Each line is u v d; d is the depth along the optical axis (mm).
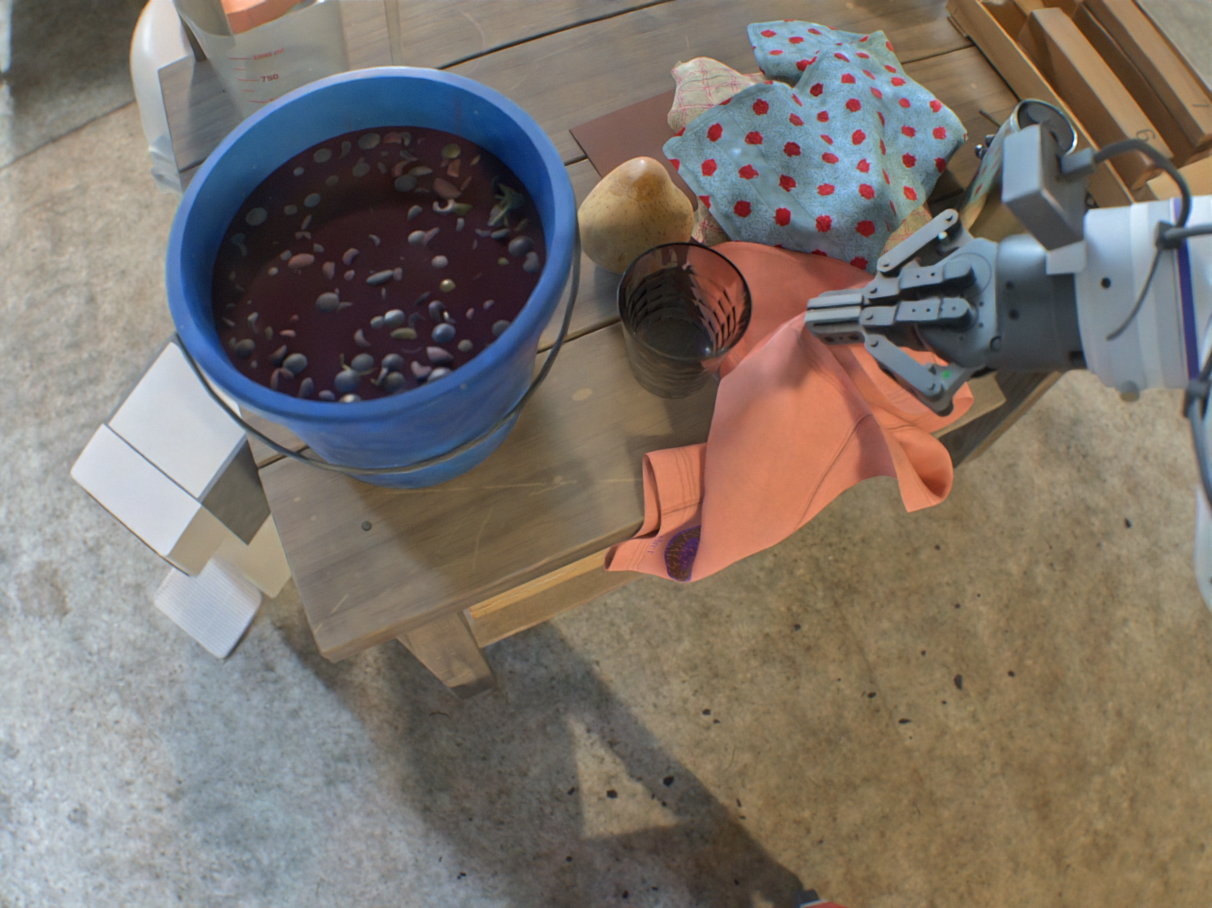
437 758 1276
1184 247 381
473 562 618
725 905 1206
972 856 1227
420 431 507
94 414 1448
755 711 1310
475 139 553
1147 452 1468
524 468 642
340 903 1192
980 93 781
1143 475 1452
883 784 1270
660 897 1210
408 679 1315
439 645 907
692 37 789
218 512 1064
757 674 1329
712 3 806
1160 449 1471
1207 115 700
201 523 1033
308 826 1231
